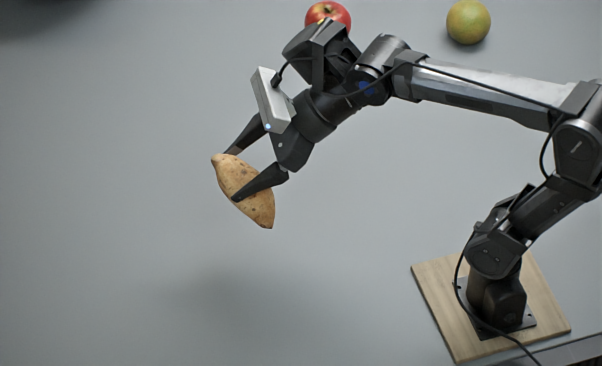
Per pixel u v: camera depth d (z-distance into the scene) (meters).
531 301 2.213
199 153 2.376
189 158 2.370
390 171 2.360
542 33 2.534
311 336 2.184
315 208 2.317
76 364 2.151
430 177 2.355
